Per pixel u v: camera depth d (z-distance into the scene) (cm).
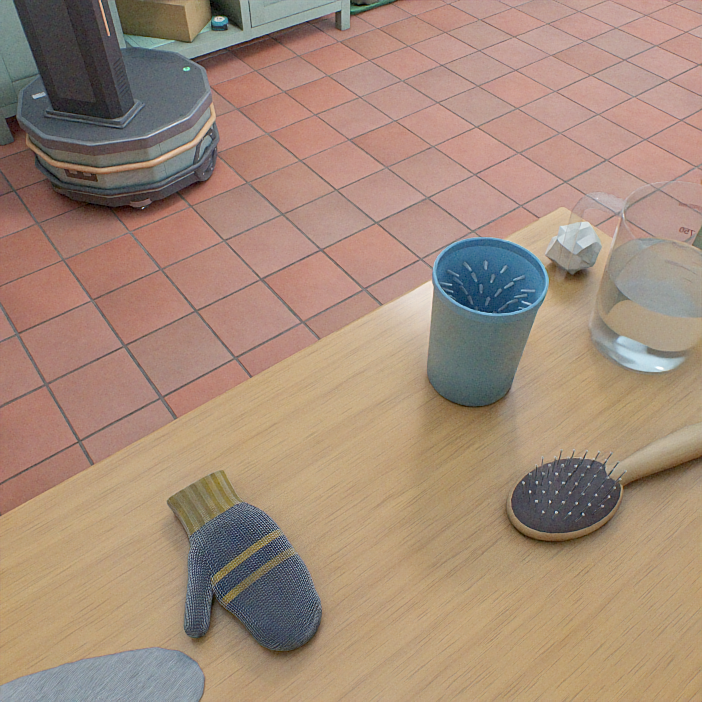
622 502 56.2
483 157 221.3
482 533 54.4
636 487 57.1
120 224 199.1
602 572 52.3
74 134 184.1
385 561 52.9
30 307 176.9
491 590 51.4
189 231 197.0
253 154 222.6
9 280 183.5
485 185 211.4
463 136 229.5
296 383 64.4
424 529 54.6
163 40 248.1
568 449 59.5
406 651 48.5
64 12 164.6
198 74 205.6
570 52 268.8
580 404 62.7
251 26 254.9
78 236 195.6
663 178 213.7
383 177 214.2
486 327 53.6
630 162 219.4
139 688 46.7
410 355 66.6
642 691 46.8
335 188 210.7
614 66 261.3
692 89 249.7
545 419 61.6
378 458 59.0
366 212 202.6
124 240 194.4
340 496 56.6
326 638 49.1
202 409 62.4
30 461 146.5
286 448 59.6
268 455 59.2
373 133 230.7
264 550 51.1
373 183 212.1
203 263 187.9
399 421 61.5
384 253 190.6
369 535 54.3
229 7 256.2
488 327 53.6
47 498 56.5
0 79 212.9
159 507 55.9
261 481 57.5
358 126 233.6
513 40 275.7
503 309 62.7
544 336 68.2
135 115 190.1
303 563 51.2
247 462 58.7
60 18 166.1
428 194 208.4
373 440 60.2
